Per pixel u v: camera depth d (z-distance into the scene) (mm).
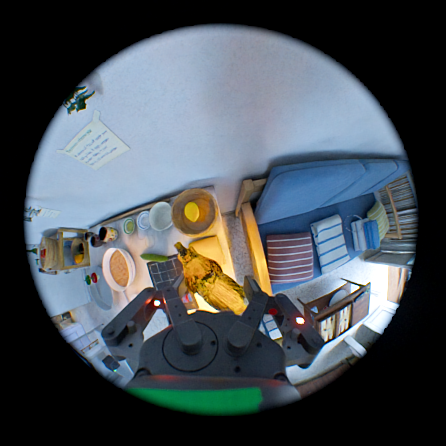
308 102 159
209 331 51
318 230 730
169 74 94
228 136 260
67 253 593
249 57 84
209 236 483
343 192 516
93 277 412
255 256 648
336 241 735
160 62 72
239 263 1206
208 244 439
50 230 352
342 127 218
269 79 120
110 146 174
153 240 506
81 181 216
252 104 175
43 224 263
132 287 479
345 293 847
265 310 82
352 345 613
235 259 1217
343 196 587
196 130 221
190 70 96
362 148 316
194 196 487
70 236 592
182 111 167
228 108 180
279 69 99
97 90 66
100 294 487
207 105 166
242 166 420
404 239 540
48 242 308
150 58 62
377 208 631
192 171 382
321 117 196
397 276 774
